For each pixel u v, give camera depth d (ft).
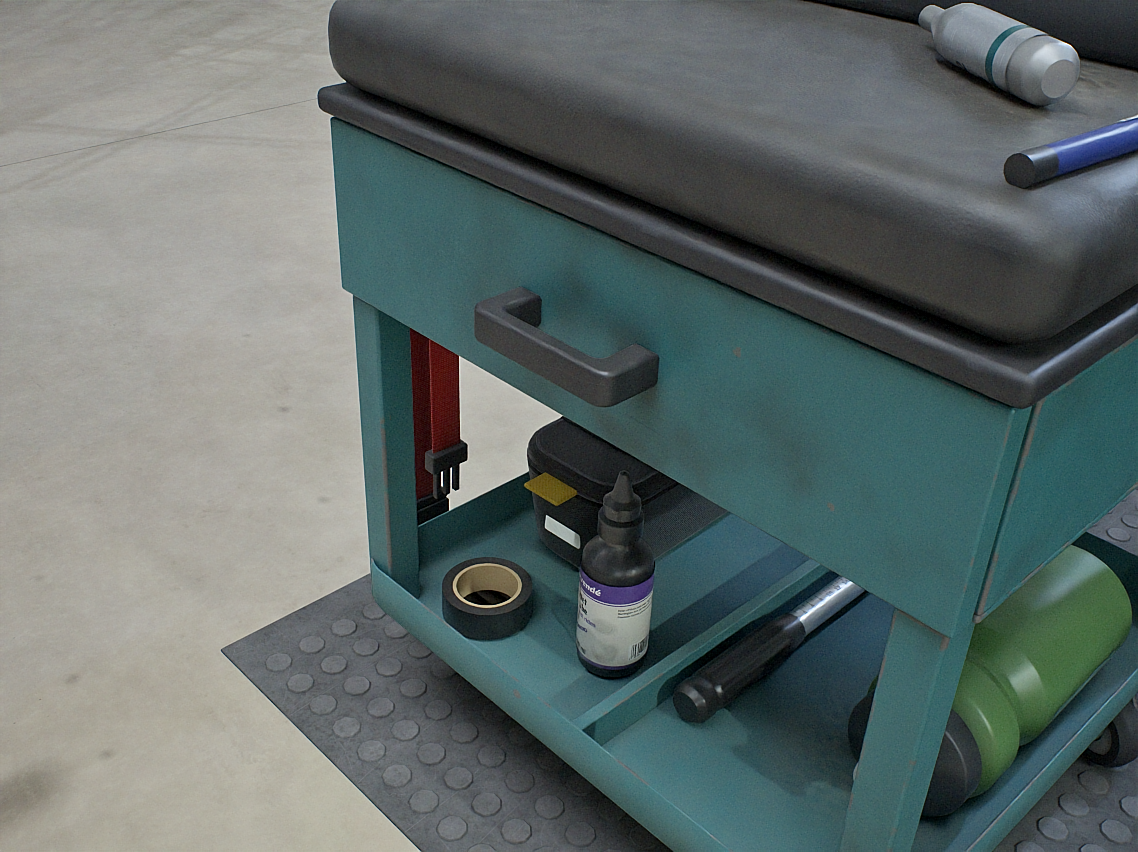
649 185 1.412
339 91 1.838
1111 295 1.199
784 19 1.687
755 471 1.458
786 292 1.308
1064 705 2.037
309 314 4.046
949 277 1.158
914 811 1.540
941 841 1.930
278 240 4.563
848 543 1.388
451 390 2.428
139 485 3.171
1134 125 1.217
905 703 1.428
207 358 3.766
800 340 1.335
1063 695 2.012
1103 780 2.392
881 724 1.469
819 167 1.239
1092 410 1.330
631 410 1.589
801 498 1.418
